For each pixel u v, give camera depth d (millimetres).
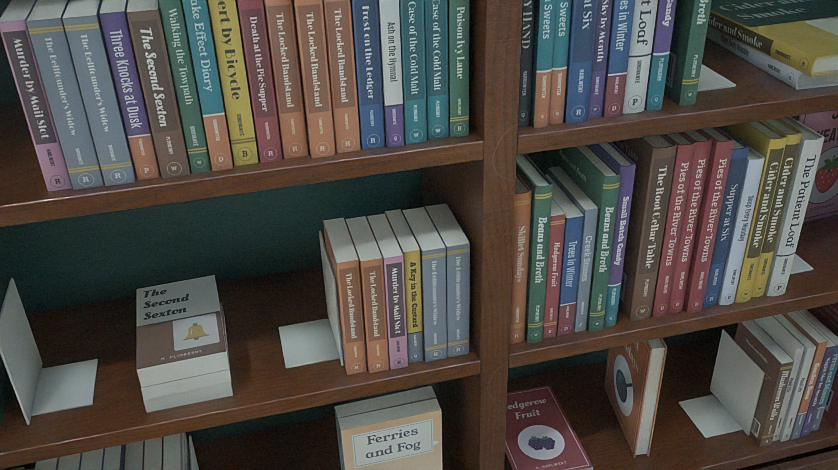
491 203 955
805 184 1090
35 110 786
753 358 1338
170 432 1002
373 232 1026
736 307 1164
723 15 1134
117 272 1195
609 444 1372
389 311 1016
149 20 766
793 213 1113
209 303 1076
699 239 1093
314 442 1391
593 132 943
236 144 858
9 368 949
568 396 1474
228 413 1010
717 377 1448
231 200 1185
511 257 1003
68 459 1090
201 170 858
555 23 883
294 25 814
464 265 1014
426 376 1066
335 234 1024
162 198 845
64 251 1157
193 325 1036
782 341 1295
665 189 1039
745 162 1054
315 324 1147
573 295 1087
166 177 848
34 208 815
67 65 768
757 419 1353
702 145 1020
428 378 1068
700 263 1111
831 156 1306
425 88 879
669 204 1055
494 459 1181
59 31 752
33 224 1125
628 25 905
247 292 1223
